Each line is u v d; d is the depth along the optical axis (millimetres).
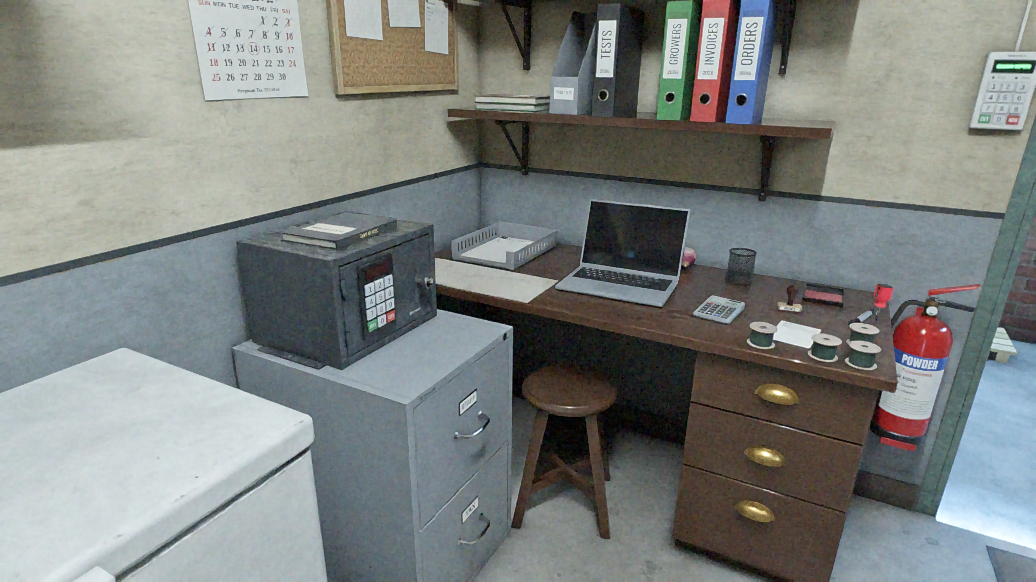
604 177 2175
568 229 2309
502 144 2332
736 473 1613
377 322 1467
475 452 1588
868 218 1816
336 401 1374
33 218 1094
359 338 1434
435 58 2016
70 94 1110
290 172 1585
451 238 2318
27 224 1088
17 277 1088
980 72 1589
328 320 1369
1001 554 1831
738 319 1640
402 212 2026
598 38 1757
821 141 1813
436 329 1626
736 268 1976
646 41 1963
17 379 1117
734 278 1953
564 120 1887
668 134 2021
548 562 1786
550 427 2455
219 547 852
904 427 1792
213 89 1351
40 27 1052
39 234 1107
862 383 1357
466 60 2195
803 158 1850
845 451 1456
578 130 2168
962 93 1620
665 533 1903
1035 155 1585
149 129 1247
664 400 2339
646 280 1883
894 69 1675
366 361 1446
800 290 1863
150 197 1274
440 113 2115
